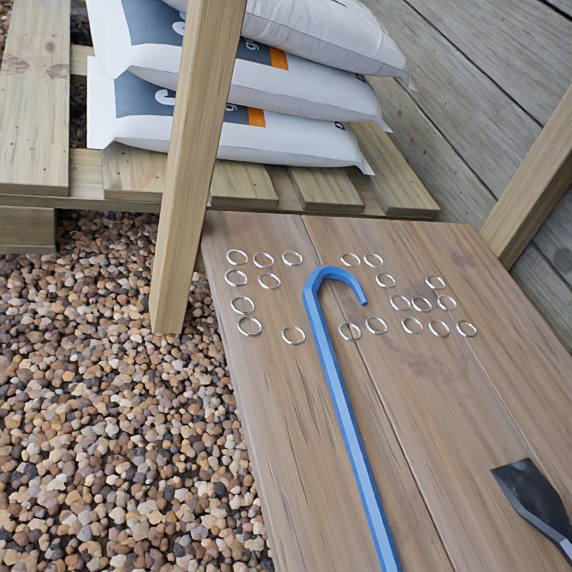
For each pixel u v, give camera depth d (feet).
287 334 2.173
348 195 3.395
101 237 3.224
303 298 2.309
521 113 3.206
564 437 2.168
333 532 1.643
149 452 2.345
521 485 1.875
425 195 3.653
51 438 2.279
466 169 3.654
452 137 3.788
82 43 4.975
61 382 2.480
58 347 2.609
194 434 2.462
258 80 2.901
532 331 2.604
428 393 2.145
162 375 2.650
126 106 2.941
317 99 3.075
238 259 2.419
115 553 2.033
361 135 4.051
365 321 2.339
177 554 2.088
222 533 2.186
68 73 3.568
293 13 2.700
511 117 3.279
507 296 2.756
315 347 2.163
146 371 2.643
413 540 1.692
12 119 3.037
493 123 3.419
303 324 2.236
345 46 2.889
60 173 2.809
